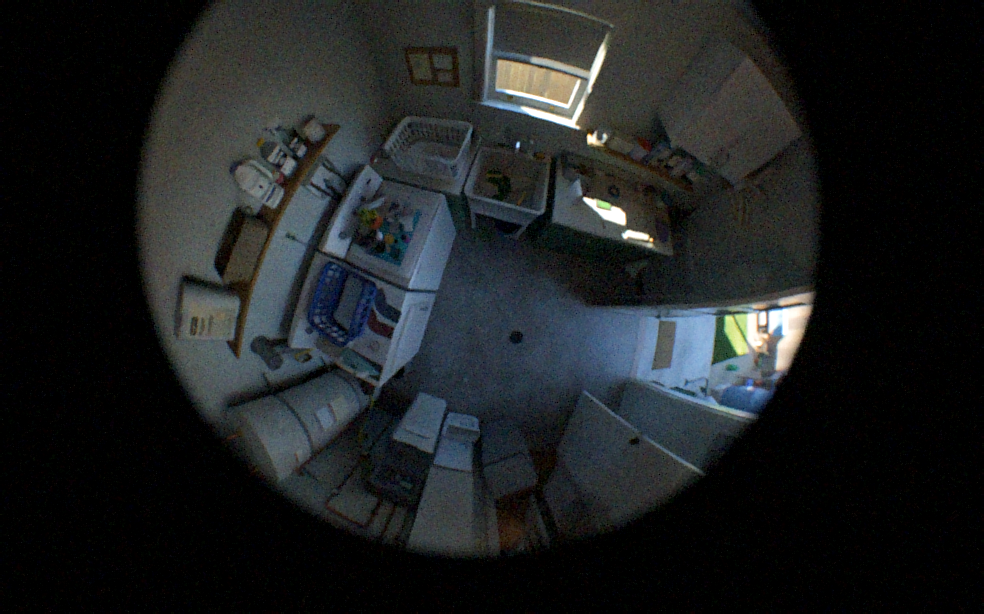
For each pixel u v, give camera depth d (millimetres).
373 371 799
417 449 656
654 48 511
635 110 874
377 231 1084
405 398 1374
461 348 1647
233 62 240
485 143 1571
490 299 1864
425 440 767
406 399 1370
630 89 777
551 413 1302
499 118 1342
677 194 1275
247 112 409
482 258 2044
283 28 366
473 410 1350
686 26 319
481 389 1459
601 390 1364
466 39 837
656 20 389
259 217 584
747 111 278
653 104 775
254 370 454
